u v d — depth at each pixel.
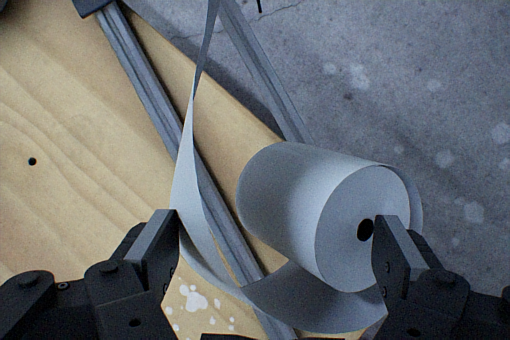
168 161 0.405
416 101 1.235
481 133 1.222
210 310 0.400
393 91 1.239
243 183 0.184
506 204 1.215
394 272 0.126
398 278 0.122
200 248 0.139
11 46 0.416
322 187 0.146
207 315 0.400
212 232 0.381
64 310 0.105
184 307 0.402
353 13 1.250
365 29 1.247
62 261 0.410
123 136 0.408
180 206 0.144
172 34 1.283
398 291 0.121
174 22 1.283
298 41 1.259
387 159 1.238
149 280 0.122
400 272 0.120
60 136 0.412
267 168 0.175
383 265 0.139
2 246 0.414
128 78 0.408
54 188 0.412
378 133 1.240
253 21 1.268
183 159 0.130
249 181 0.180
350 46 1.249
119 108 0.409
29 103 0.414
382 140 1.239
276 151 0.183
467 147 1.224
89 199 0.409
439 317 0.087
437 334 0.082
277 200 0.161
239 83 1.268
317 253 0.143
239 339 0.090
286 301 0.182
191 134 0.116
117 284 0.106
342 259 0.150
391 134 1.238
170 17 1.284
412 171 1.233
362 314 0.170
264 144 0.399
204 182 0.382
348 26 1.250
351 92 1.247
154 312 0.088
